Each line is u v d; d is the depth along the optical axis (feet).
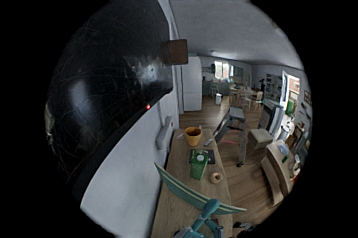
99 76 0.207
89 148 0.164
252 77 14.895
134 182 0.655
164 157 1.898
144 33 0.450
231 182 2.439
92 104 0.195
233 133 5.505
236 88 9.945
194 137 2.066
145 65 0.592
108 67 0.243
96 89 0.206
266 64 8.384
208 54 13.680
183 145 2.372
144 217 0.495
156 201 1.026
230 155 3.841
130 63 0.399
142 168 0.888
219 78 17.391
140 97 0.565
